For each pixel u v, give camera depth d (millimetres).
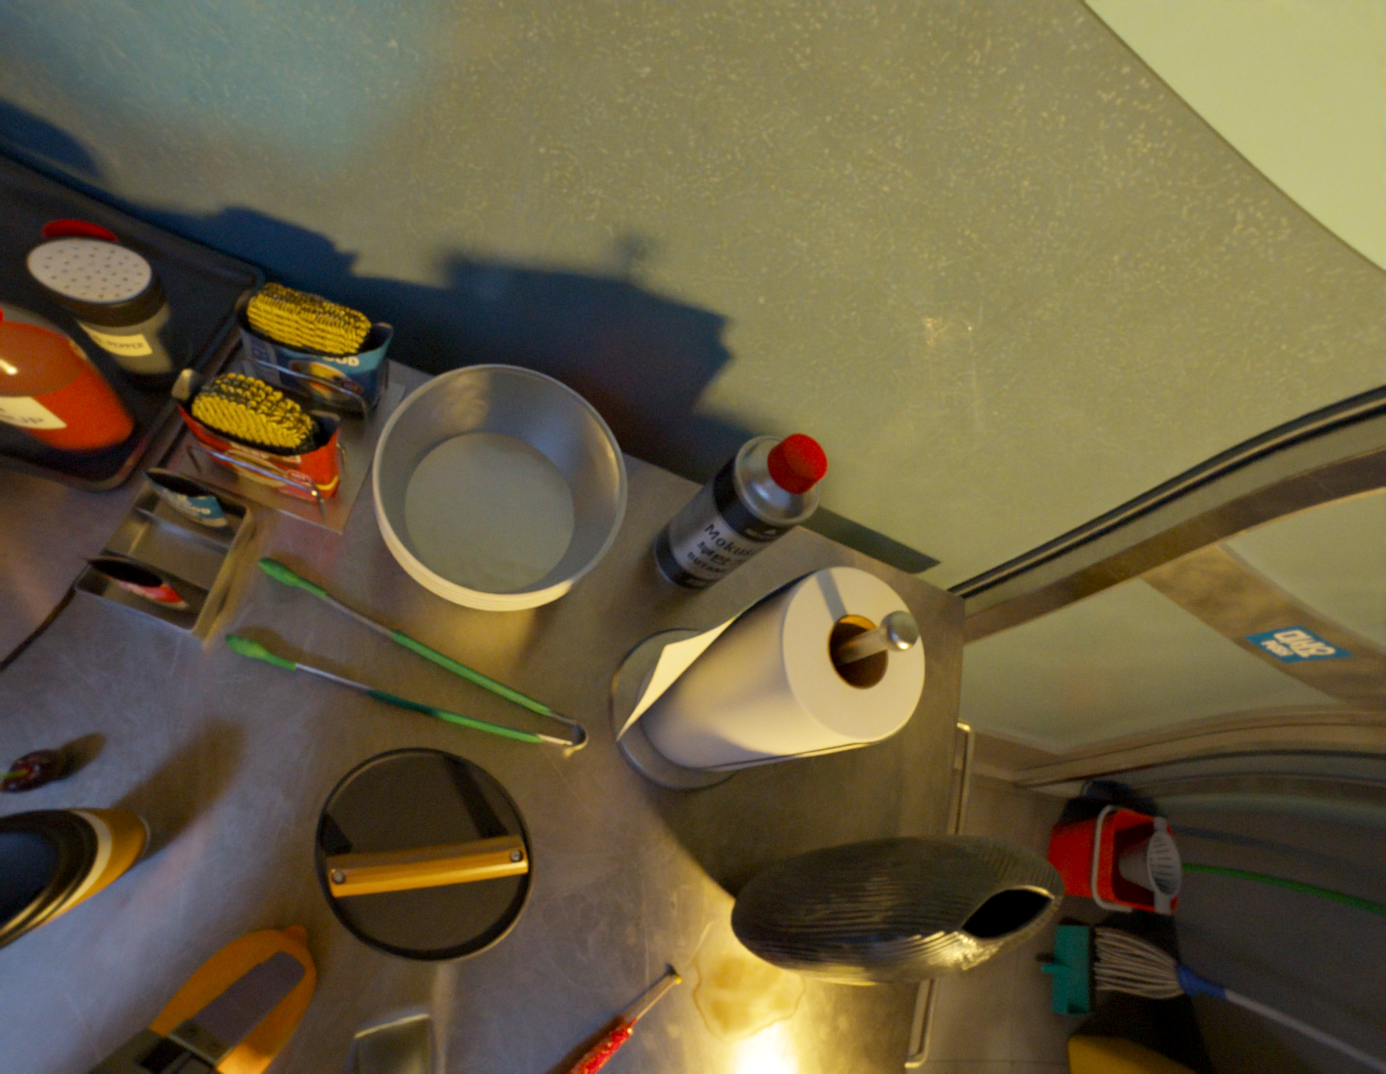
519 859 411
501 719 517
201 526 450
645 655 580
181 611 422
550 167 1933
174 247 503
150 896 361
